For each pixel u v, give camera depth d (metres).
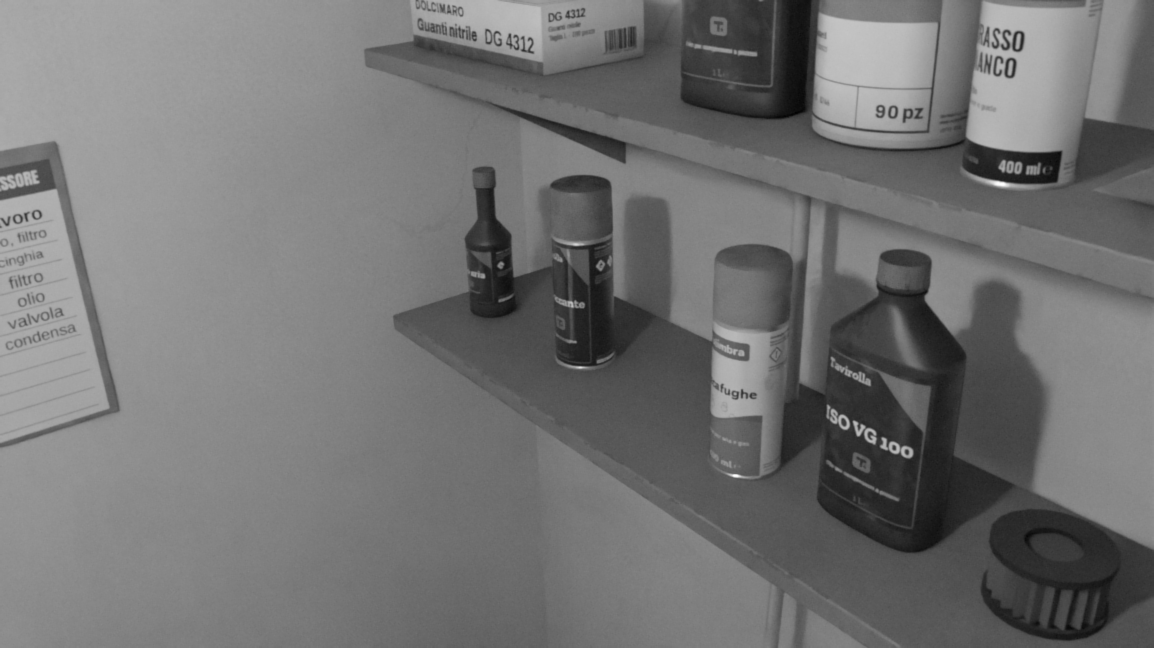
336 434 1.397
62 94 1.064
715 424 0.911
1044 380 0.873
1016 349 0.887
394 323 1.271
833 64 0.695
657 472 0.930
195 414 1.266
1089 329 0.827
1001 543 0.737
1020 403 0.898
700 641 1.403
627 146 1.241
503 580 1.675
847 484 0.831
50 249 1.101
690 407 1.033
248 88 1.178
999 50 0.589
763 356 0.862
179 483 1.282
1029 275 0.858
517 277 1.360
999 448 0.928
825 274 1.041
